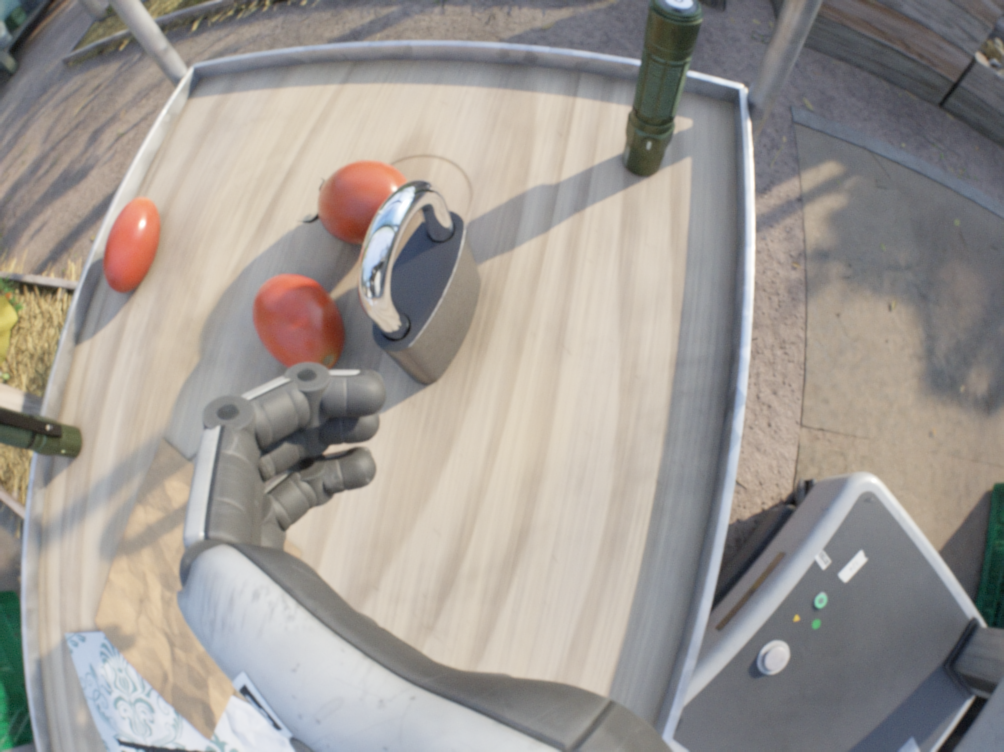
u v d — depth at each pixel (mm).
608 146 323
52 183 1213
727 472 253
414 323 232
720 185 311
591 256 305
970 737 205
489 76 345
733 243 301
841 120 1022
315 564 275
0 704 568
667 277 298
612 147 322
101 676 259
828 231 954
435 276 236
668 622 254
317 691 71
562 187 317
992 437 813
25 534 272
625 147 302
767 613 564
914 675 507
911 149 995
